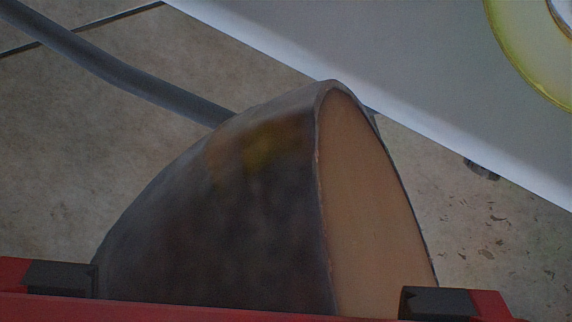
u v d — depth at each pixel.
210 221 0.224
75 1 1.520
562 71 0.566
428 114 0.629
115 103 1.543
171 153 1.548
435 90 0.626
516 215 1.514
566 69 0.565
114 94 1.540
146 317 0.168
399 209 0.293
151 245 0.230
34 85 1.550
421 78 0.625
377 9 0.620
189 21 1.509
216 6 0.630
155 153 1.550
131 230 0.241
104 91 1.541
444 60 0.622
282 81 1.512
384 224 0.269
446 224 1.527
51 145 1.564
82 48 0.663
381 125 1.509
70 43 0.662
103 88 1.540
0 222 1.595
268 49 0.635
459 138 0.631
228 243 0.218
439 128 0.631
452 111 0.627
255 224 0.218
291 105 0.242
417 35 0.621
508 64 0.619
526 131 0.625
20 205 1.587
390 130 1.509
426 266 0.307
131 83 0.663
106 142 1.555
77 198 1.576
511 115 0.624
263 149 0.230
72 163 1.566
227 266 0.215
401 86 0.627
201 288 0.217
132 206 0.251
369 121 0.289
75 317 0.166
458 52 0.620
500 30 0.565
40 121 1.559
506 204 1.512
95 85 1.540
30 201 1.584
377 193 0.272
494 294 0.221
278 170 0.224
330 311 0.205
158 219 0.234
